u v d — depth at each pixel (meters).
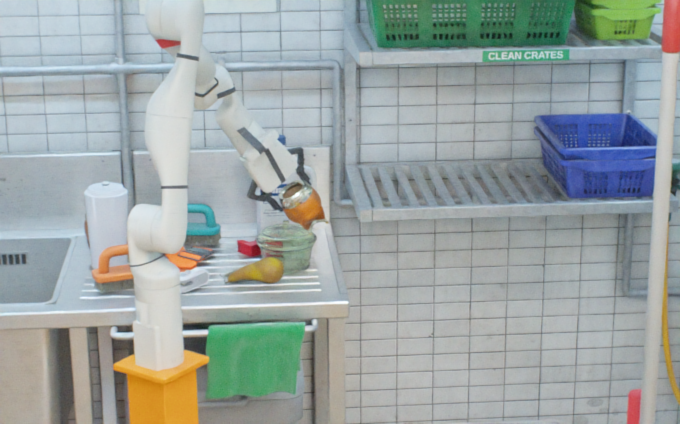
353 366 3.794
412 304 3.755
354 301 3.738
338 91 3.520
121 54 3.451
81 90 3.505
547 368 3.846
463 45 3.175
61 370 3.183
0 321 3.017
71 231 3.564
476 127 3.622
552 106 3.623
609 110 3.639
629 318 3.822
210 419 3.220
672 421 3.928
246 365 3.030
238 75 3.528
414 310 3.760
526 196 3.649
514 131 3.634
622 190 3.303
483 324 3.790
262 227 3.459
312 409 3.822
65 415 3.265
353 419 3.842
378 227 3.681
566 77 3.603
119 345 3.718
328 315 3.078
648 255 3.771
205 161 3.565
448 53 3.131
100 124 3.535
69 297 3.115
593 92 3.621
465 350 3.809
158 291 2.750
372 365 3.798
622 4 3.205
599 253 3.757
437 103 3.594
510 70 3.584
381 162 3.628
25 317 3.019
